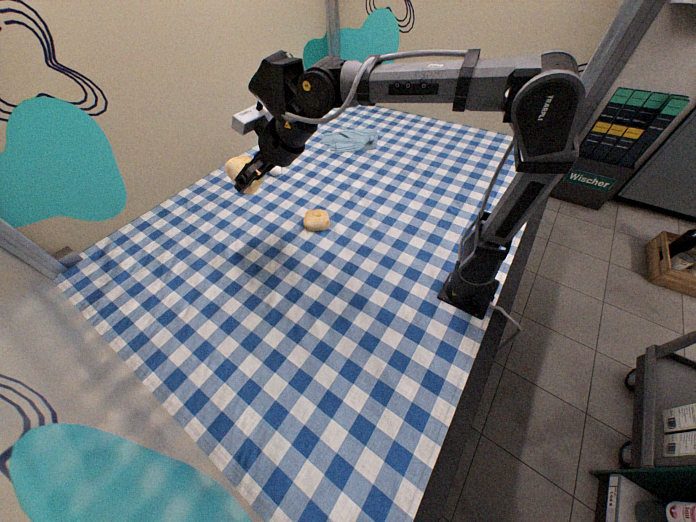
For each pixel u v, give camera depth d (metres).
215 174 0.968
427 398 0.477
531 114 0.287
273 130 0.462
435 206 0.799
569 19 0.770
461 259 0.512
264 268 0.682
